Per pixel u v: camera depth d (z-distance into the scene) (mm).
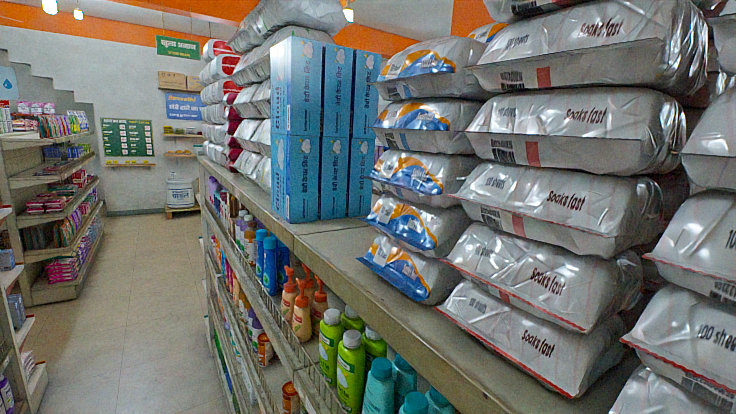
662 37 195
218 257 1947
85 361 2320
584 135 234
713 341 188
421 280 411
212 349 2316
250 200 952
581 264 259
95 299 3119
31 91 5581
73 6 4587
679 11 202
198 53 3724
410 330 362
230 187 1205
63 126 3188
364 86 759
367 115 781
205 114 1839
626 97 223
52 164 3471
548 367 273
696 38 228
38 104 5417
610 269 252
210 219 1836
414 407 455
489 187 312
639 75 213
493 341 310
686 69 232
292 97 674
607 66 222
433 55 367
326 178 760
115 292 3269
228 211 1541
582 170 254
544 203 266
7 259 1823
